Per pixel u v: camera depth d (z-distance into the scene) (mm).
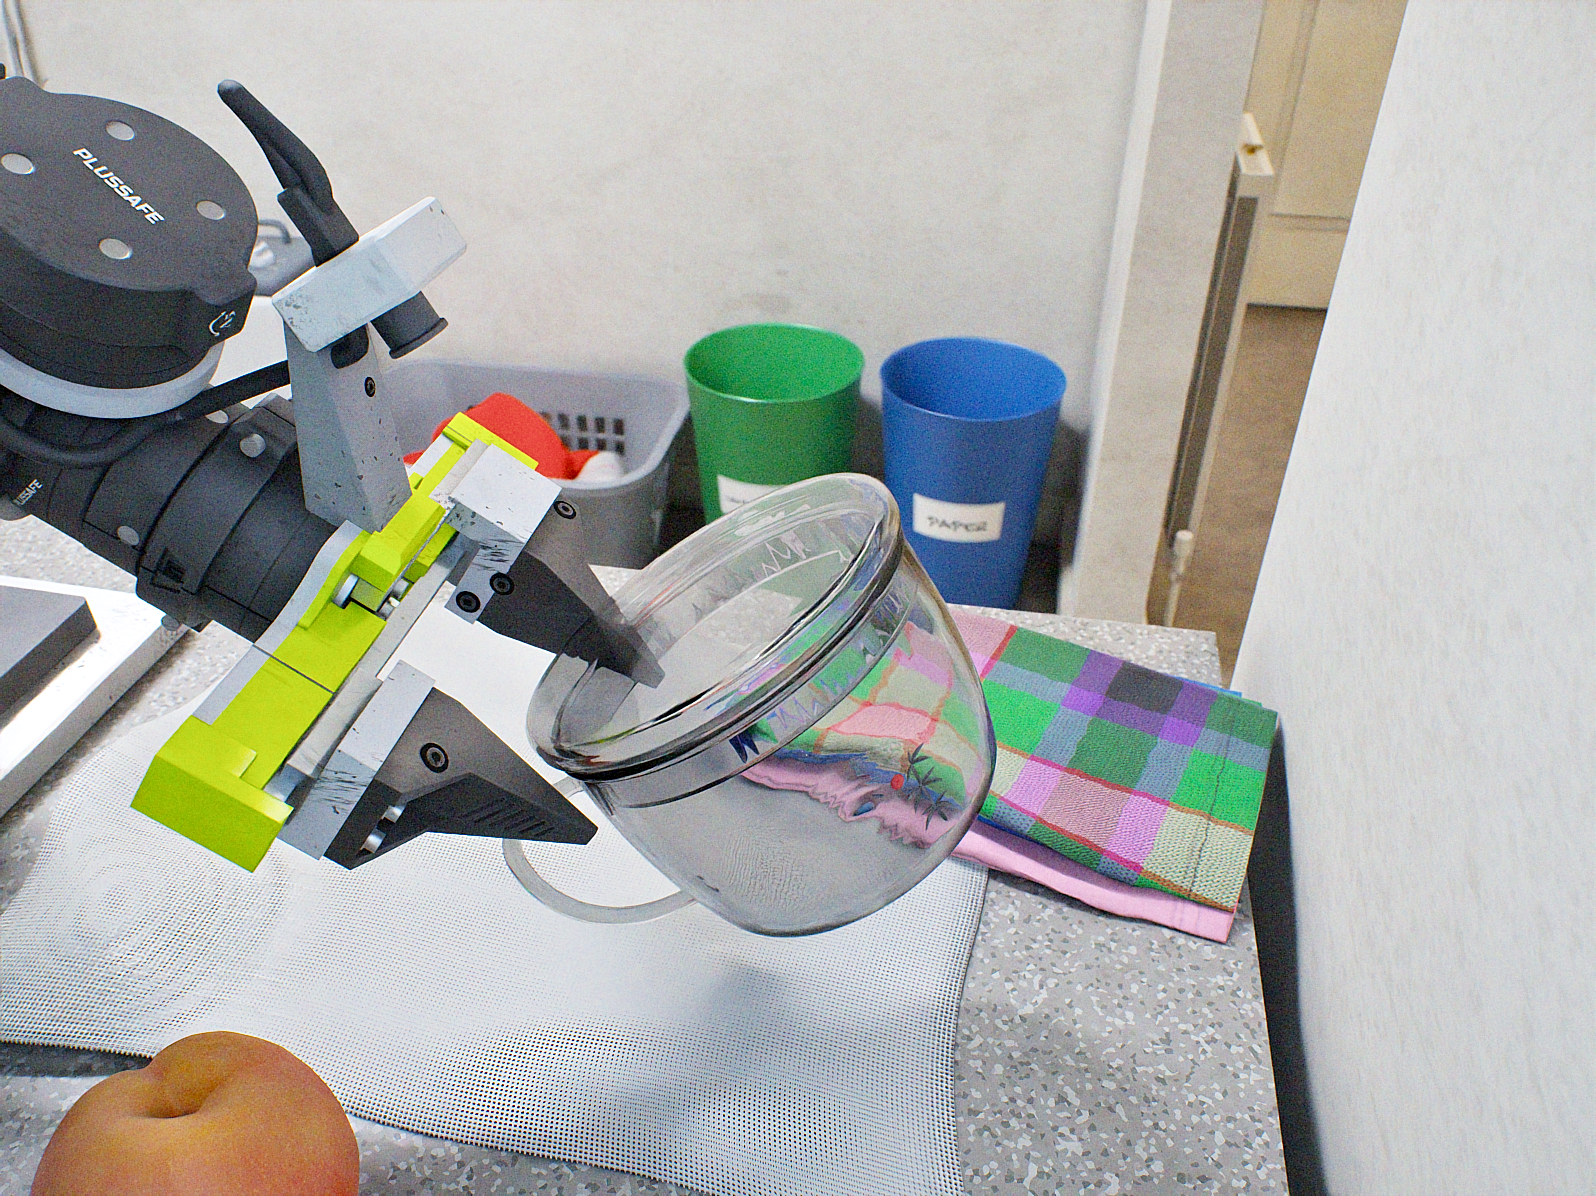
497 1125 401
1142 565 1851
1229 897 466
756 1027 431
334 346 324
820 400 1908
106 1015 424
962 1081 415
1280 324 3085
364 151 2123
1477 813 325
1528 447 318
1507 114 357
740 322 2180
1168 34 1442
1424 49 443
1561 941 273
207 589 346
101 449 323
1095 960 454
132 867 469
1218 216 1547
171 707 564
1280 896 513
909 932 464
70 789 497
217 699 311
